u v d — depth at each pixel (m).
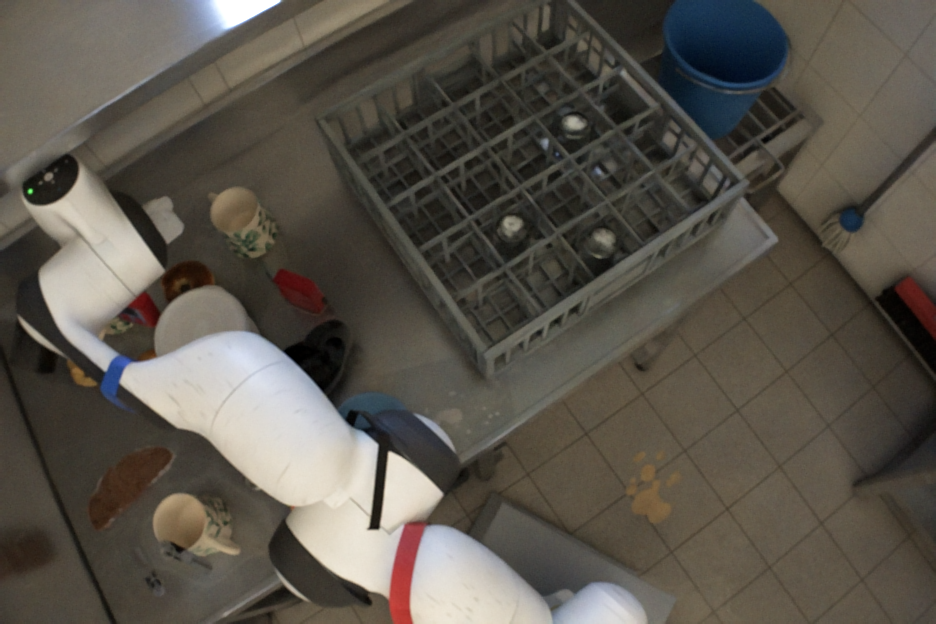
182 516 1.014
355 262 1.147
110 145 1.060
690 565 1.760
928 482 1.444
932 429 1.828
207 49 0.661
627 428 1.892
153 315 1.029
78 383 1.061
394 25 1.192
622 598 0.753
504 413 1.050
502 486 1.861
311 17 1.096
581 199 1.110
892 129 1.541
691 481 1.833
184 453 1.056
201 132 1.132
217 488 1.035
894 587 1.694
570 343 1.080
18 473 0.970
